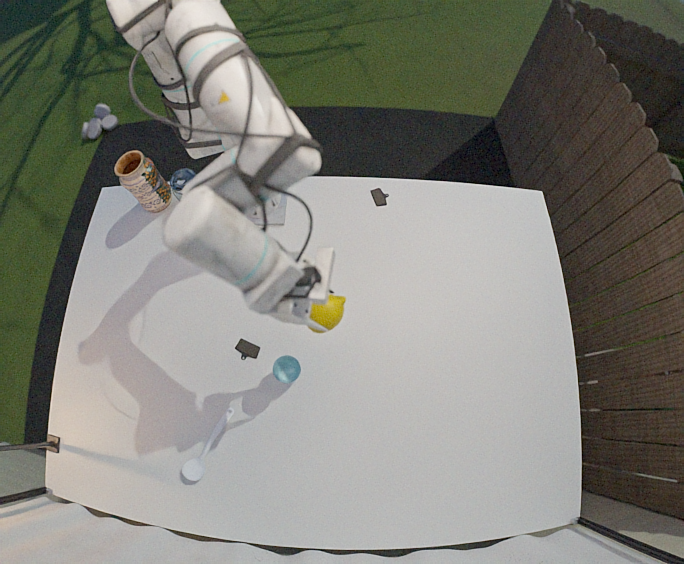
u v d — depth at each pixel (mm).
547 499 810
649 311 1027
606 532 632
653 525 734
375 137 2394
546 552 641
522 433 886
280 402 937
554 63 1515
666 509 759
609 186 1247
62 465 848
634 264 1117
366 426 911
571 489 814
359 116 2472
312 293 498
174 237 386
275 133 402
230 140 776
